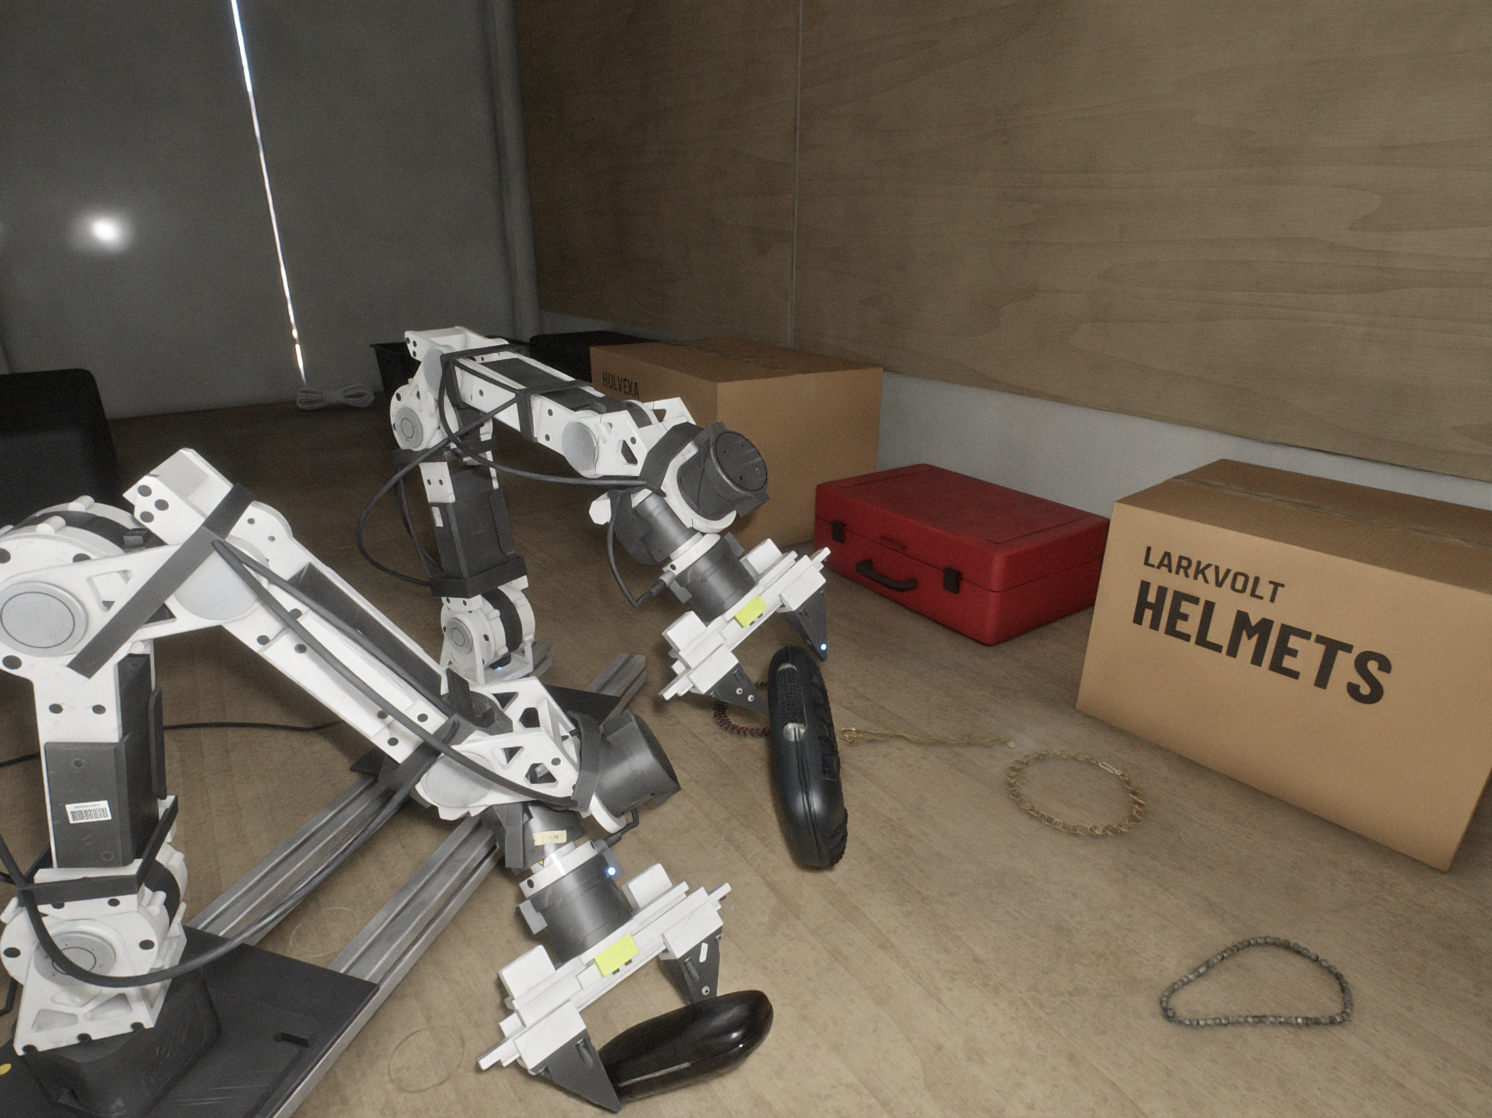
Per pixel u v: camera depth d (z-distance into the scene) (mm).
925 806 925
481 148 3247
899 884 813
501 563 890
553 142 3042
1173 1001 687
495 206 3348
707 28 2197
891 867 835
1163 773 985
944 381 1836
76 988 493
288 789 941
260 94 2769
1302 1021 662
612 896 575
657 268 2662
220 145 2747
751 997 546
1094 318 1509
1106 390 1522
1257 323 1291
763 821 900
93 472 1557
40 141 2475
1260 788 952
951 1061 637
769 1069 630
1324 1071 627
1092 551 1365
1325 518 950
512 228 3330
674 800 932
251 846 852
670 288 2627
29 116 2443
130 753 465
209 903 778
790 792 641
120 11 2491
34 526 418
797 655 749
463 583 848
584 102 2798
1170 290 1388
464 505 841
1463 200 1058
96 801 457
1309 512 970
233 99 2729
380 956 675
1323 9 1129
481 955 727
